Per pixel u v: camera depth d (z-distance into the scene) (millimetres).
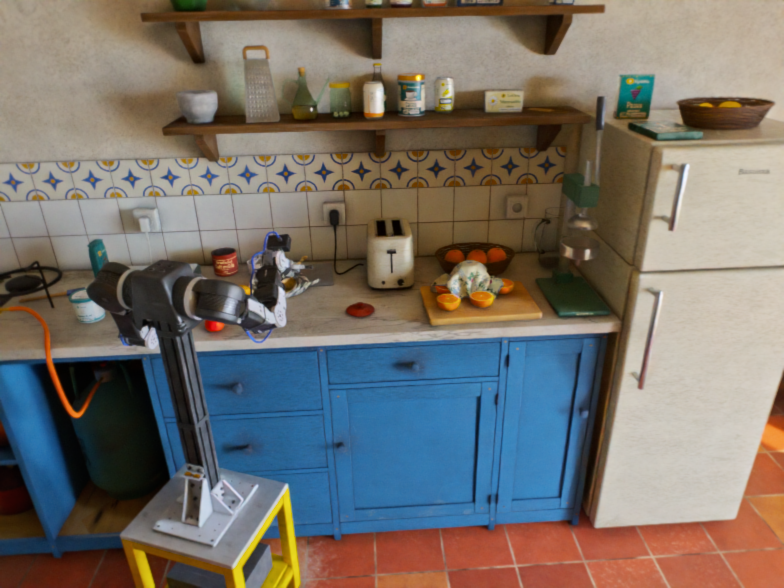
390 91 2086
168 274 1393
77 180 2145
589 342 1903
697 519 2211
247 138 2127
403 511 2176
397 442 2042
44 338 1771
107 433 2107
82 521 2207
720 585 2021
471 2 1864
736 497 2173
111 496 2309
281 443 2003
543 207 2304
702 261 1735
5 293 2115
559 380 1970
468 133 2169
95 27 1940
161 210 2213
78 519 2216
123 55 1982
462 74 2077
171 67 2007
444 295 1908
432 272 2219
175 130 1885
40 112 2043
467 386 1948
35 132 2071
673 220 1607
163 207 2209
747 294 1794
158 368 1844
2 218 2188
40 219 2199
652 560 2116
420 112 1998
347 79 2059
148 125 2085
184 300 1379
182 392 1546
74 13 1919
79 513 2242
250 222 2256
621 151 1821
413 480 2122
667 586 2021
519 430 2053
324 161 2172
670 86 2142
